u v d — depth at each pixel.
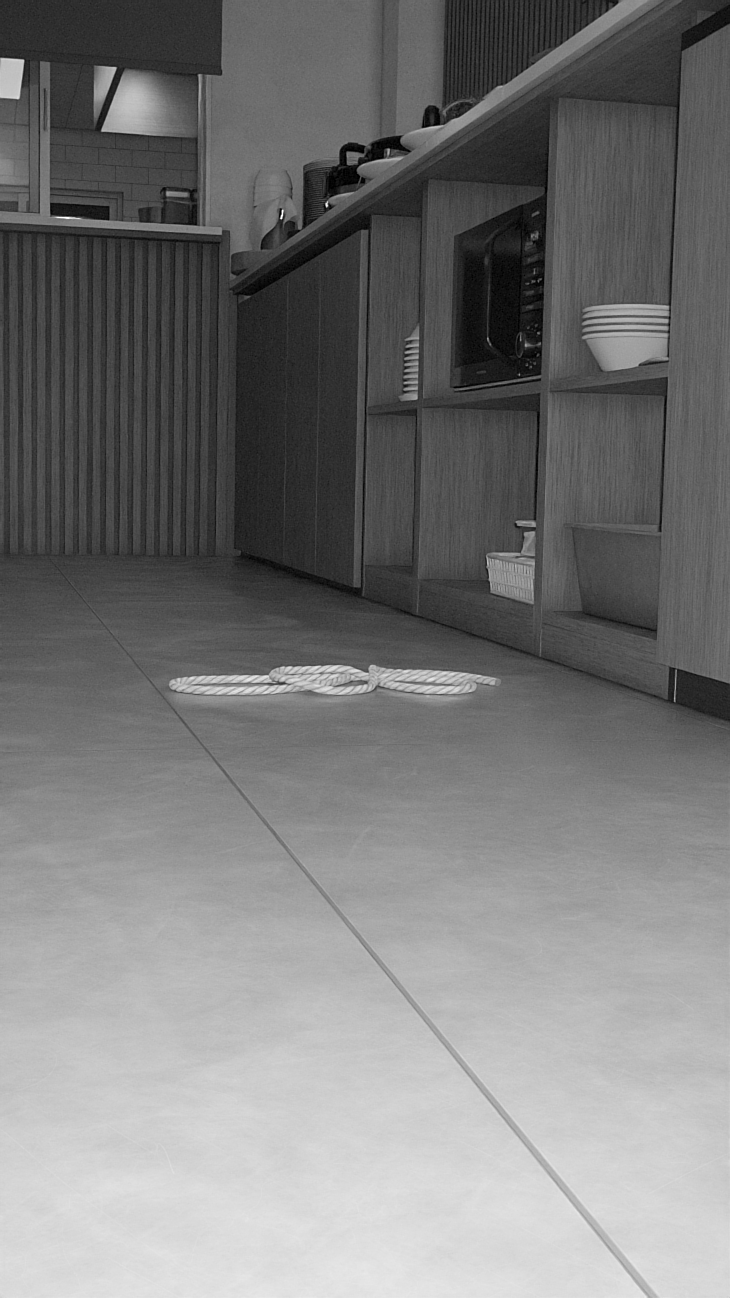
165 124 7.927
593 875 1.127
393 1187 0.627
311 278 4.004
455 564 3.141
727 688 1.848
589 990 0.874
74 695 1.959
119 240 5.043
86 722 1.754
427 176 3.017
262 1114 0.696
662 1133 0.685
